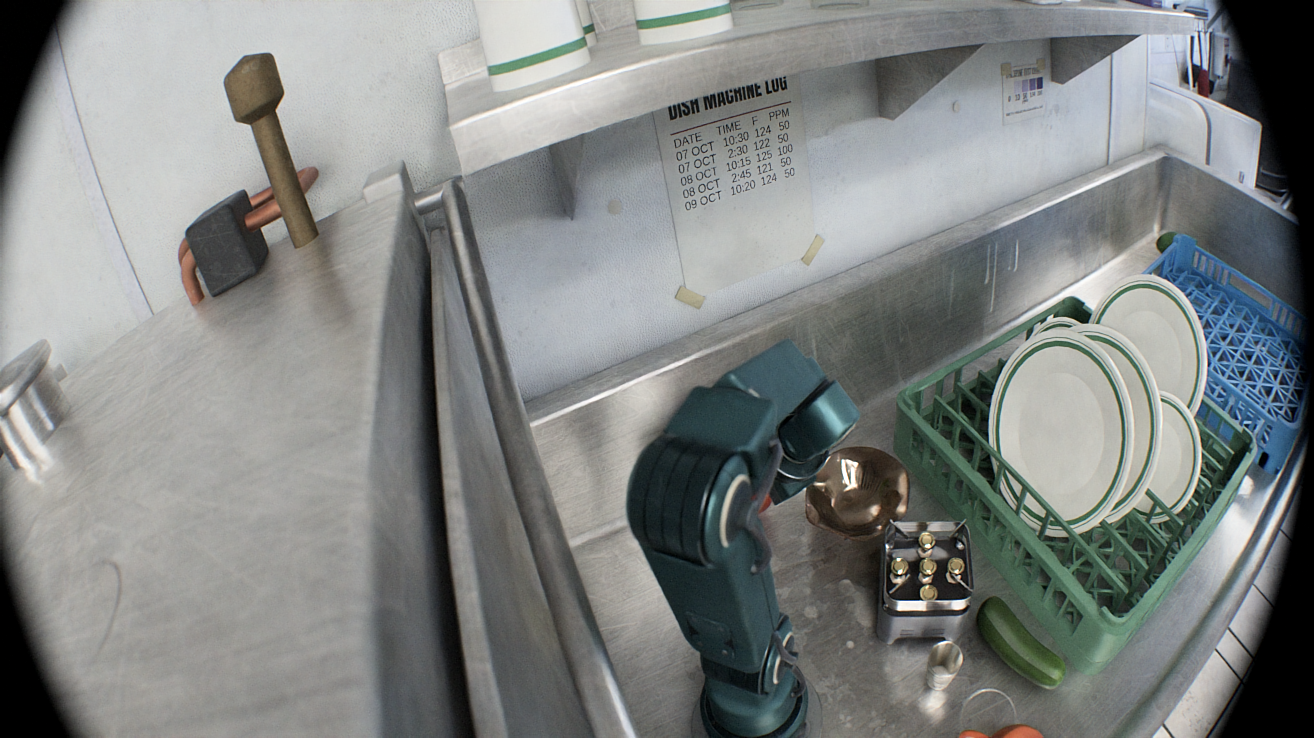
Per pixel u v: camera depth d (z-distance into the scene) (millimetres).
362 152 601
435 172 643
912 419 814
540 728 232
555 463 823
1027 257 990
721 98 716
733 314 873
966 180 915
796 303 859
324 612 155
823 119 776
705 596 367
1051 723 492
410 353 352
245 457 232
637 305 813
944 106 831
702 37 423
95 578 181
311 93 548
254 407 267
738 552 328
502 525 364
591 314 796
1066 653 547
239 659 143
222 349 347
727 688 492
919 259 891
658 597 795
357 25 534
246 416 262
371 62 559
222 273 448
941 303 950
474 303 480
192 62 469
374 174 562
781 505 872
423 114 608
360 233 454
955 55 602
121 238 511
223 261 444
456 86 551
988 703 546
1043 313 917
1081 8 474
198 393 302
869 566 750
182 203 534
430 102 605
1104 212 1039
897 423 862
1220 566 515
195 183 532
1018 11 452
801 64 416
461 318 542
